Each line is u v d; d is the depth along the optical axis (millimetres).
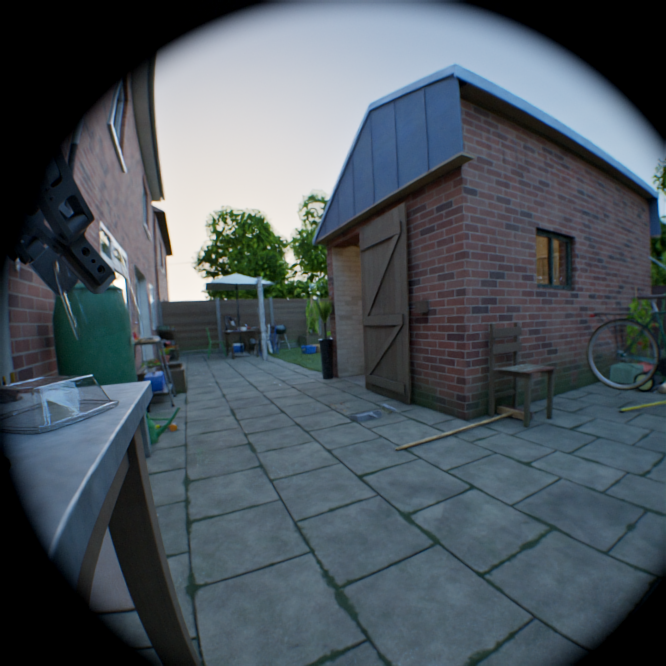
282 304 11304
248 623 882
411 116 2718
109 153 3331
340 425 2744
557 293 3264
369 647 804
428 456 2060
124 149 4309
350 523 1400
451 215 2648
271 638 833
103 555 1122
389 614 916
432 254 2903
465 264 2581
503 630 820
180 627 527
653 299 2558
